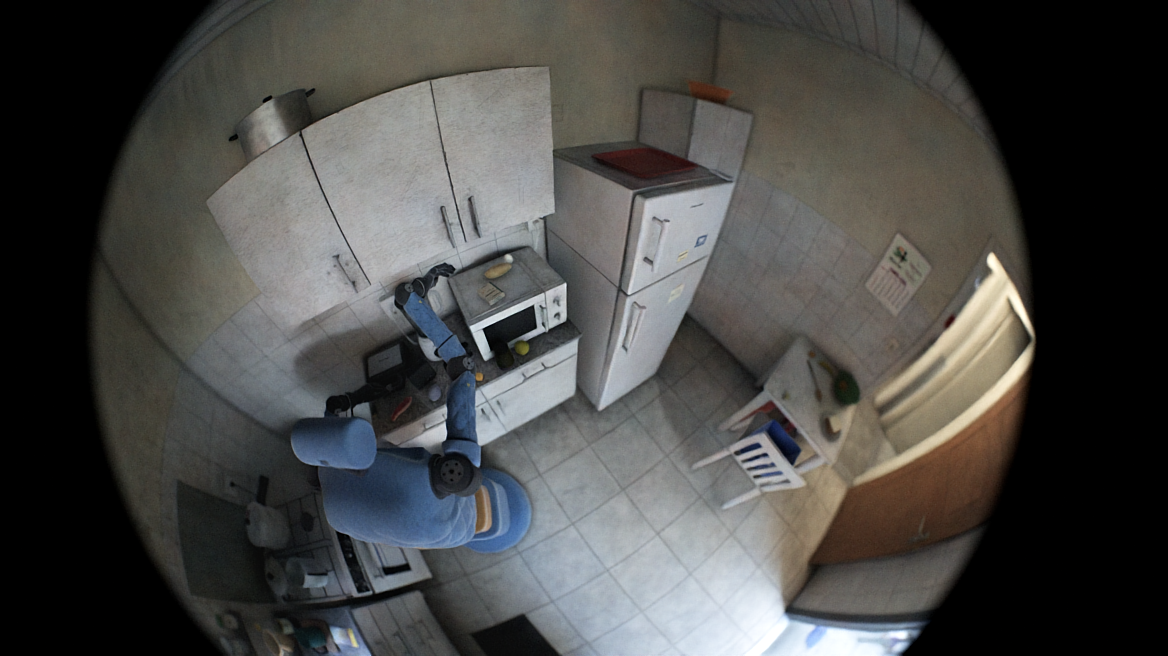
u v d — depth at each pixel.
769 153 1.152
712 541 1.222
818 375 1.219
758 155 1.227
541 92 0.630
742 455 1.163
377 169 0.545
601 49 0.806
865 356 1.003
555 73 0.827
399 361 1.111
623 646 0.797
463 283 1.177
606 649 0.792
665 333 1.542
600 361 1.477
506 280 1.179
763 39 0.671
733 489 1.439
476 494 1.065
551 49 0.734
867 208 0.737
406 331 1.322
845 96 0.508
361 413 1.477
